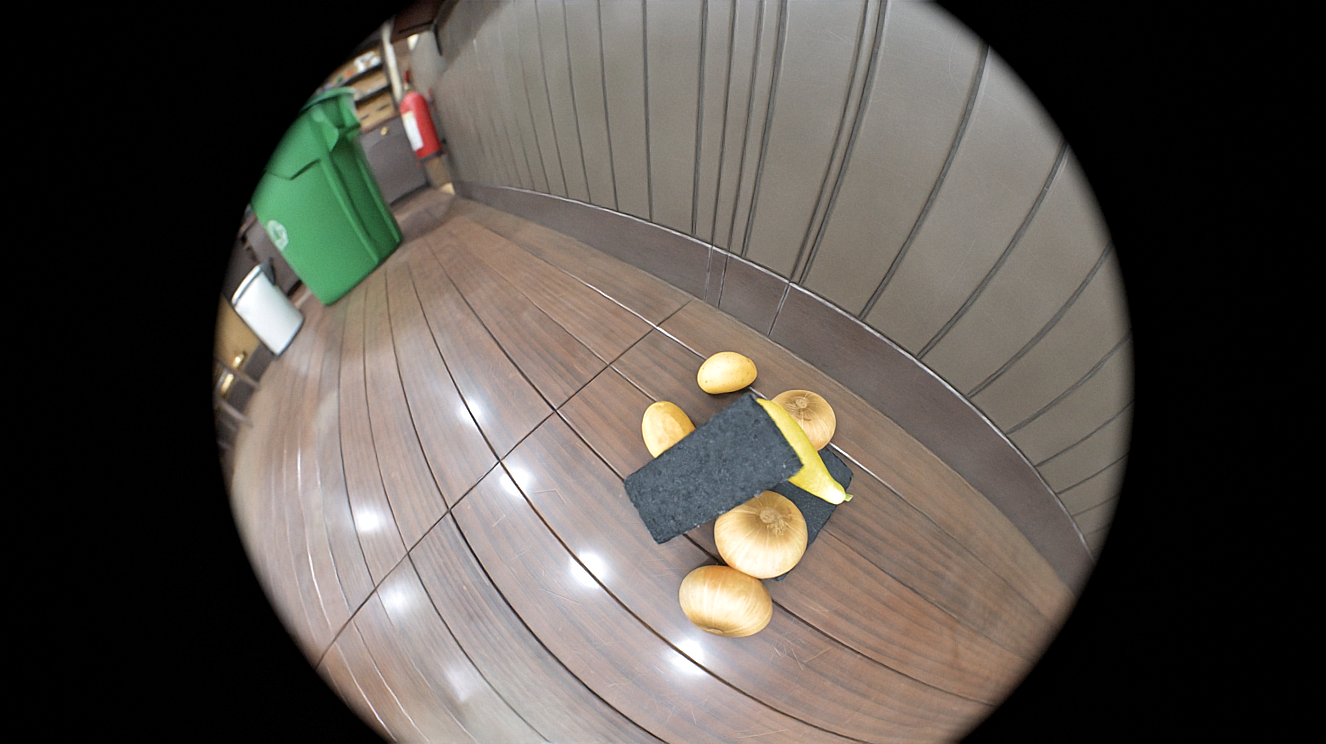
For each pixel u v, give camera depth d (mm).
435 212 1036
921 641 167
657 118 277
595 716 151
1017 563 178
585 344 433
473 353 424
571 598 232
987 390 207
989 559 204
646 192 395
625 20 162
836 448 335
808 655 190
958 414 255
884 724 104
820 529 262
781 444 209
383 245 711
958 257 167
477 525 267
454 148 755
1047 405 136
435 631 176
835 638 198
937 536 248
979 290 167
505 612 212
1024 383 159
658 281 530
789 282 348
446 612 196
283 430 280
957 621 166
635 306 485
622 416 361
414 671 129
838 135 176
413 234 875
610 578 248
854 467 318
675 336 444
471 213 895
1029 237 93
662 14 143
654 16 148
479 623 198
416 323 482
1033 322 126
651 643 209
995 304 157
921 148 129
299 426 299
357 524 228
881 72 100
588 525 281
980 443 241
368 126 734
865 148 167
